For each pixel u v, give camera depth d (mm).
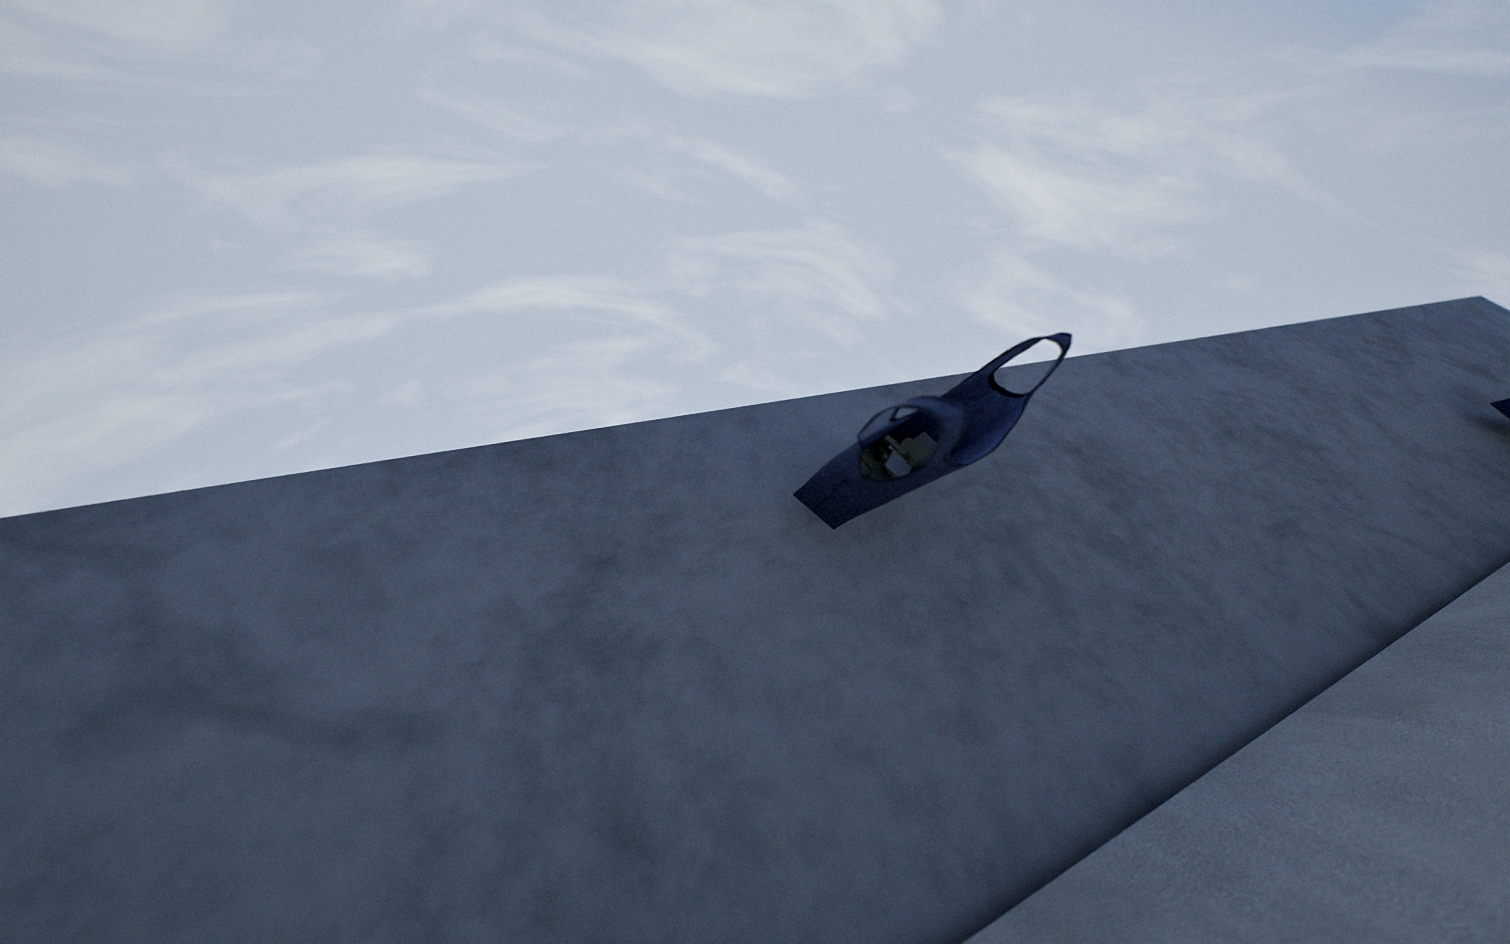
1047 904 703
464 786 715
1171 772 912
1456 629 1133
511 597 893
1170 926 612
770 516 1105
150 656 743
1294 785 791
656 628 906
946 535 1162
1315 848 662
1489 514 1627
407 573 886
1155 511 1344
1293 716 983
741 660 897
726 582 987
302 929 603
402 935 614
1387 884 582
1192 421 1652
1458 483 1711
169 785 660
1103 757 907
